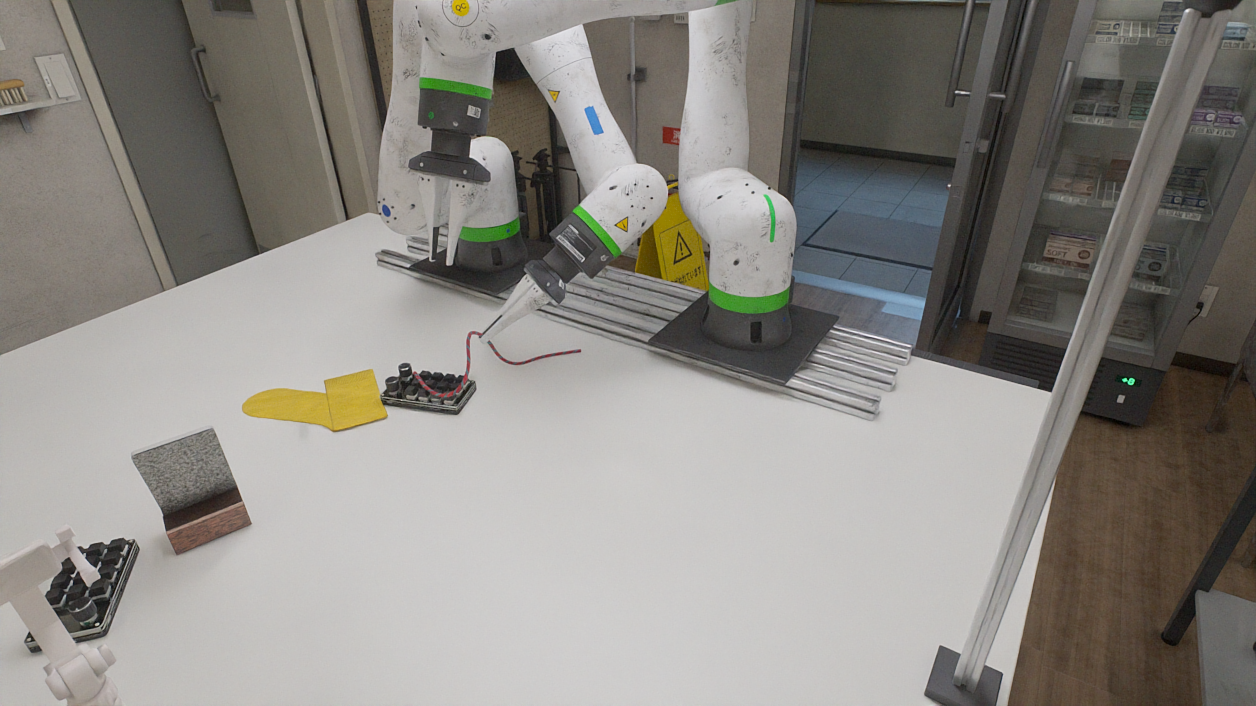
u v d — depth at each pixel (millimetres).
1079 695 1606
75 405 1176
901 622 773
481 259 1478
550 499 953
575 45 1179
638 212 1110
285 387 1204
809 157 5162
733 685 716
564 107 1208
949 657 722
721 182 1182
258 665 751
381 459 1034
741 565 847
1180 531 2013
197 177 3371
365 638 776
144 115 3114
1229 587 1845
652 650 753
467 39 876
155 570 867
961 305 3133
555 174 3855
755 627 773
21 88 1803
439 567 858
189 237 3411
